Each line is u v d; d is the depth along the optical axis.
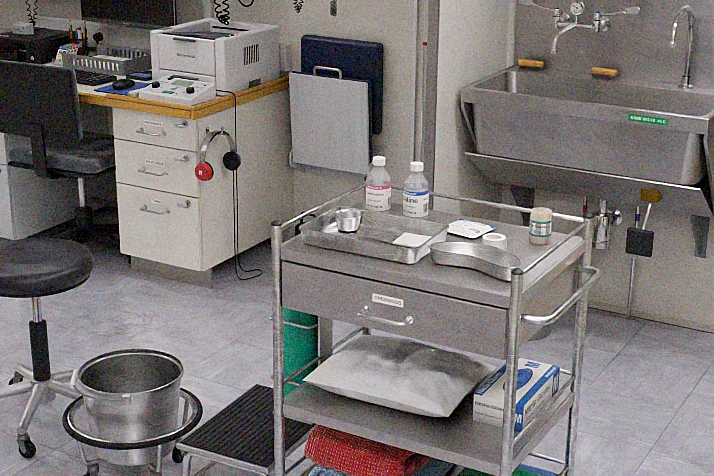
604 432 3.710
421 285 2.564
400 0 4.690
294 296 2.739
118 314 4.540
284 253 2.723
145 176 4.708
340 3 4.827
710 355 4.246
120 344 4.286
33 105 4.713
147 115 4.615
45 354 3.661
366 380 2.819
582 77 4.319
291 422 3.257
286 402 2.860
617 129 3.923
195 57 4.684
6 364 4.123
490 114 4.136
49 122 4.710
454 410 2.829
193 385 3.987
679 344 4.332
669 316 4.495
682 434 3.703
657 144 3.873
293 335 2.991
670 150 3.858
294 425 3.241
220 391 3.948
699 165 3.867
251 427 3.228
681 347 4.307
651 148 3.888
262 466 3.047
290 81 4.883
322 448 2.915
